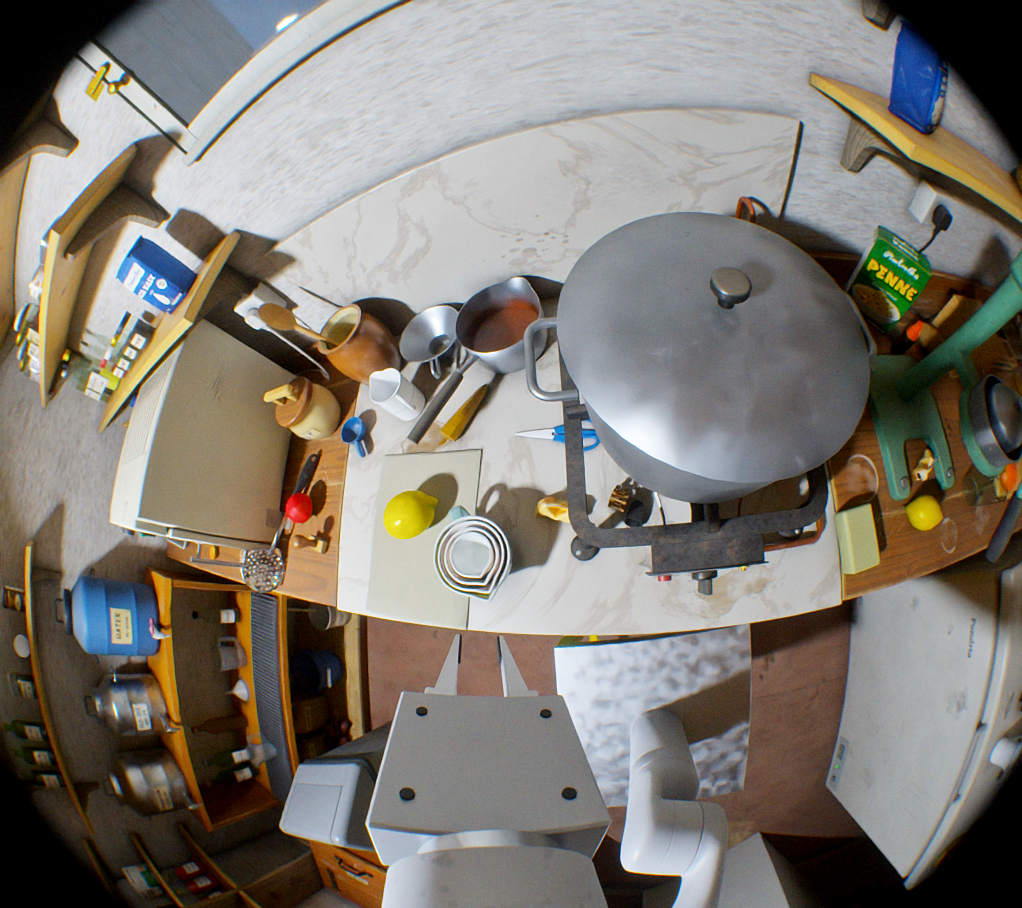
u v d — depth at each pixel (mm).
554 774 106
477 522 476
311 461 697
